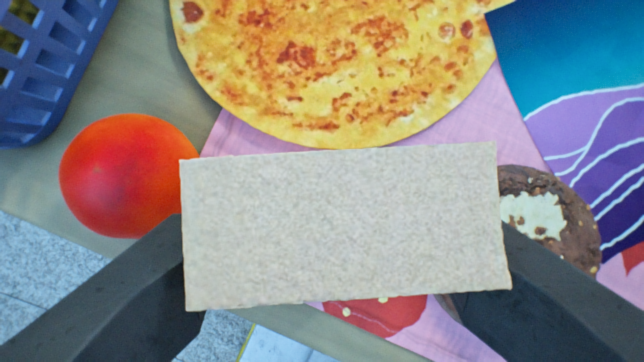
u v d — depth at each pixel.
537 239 0.168
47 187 0.181
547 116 0.190
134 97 0.184
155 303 0.077
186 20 0.181
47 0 0.140
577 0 0.194
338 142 0.181
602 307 0.068
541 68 0.192
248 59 0.181
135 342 0.074
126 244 0.181
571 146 0.190
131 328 0.072
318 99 0.182
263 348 0.462
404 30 0.185
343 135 0.181
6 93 0.140
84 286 0.073
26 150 0.181
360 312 0.183
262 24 0.182
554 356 0.072
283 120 0.180
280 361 0.462
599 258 0.171
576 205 0.170
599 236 0.172
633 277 0.189
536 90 0.191
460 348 0.183
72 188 0.134
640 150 0.192
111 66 0.185
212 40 0.181
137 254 0.082
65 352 0.060
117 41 0.185
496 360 0.184
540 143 0.189
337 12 0.185
